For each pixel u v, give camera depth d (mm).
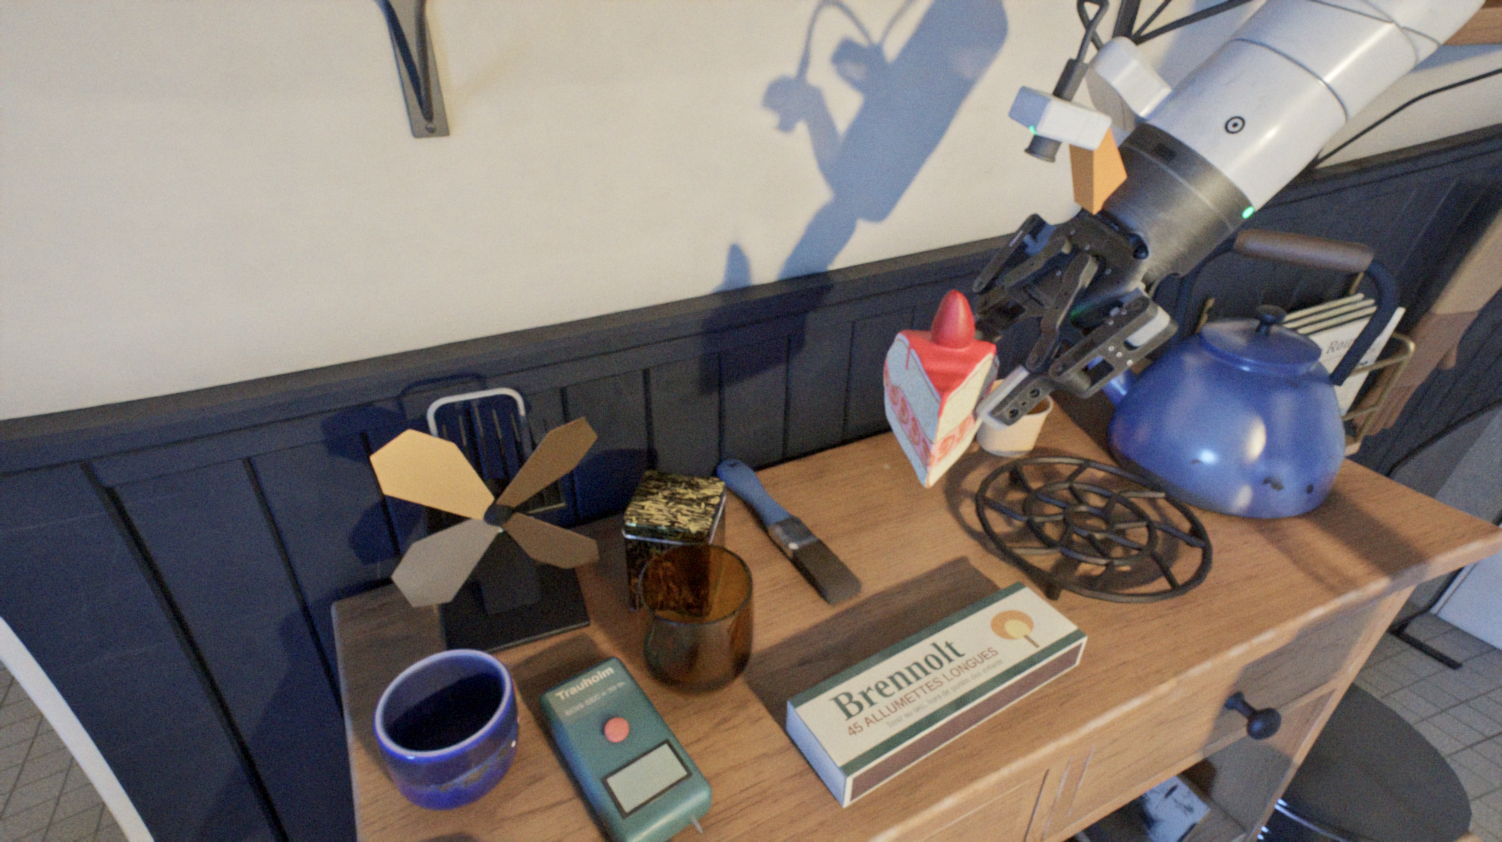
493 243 587
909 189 743
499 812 492
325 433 570
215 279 520
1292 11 398
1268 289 1077
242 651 632
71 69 451
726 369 717
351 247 546
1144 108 432
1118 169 424
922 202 758
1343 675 837
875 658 554
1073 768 630
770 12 601
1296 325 1071
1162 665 596
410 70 508
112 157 472
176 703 624
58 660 570
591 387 660
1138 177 423
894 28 656
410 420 595
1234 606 648
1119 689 577
